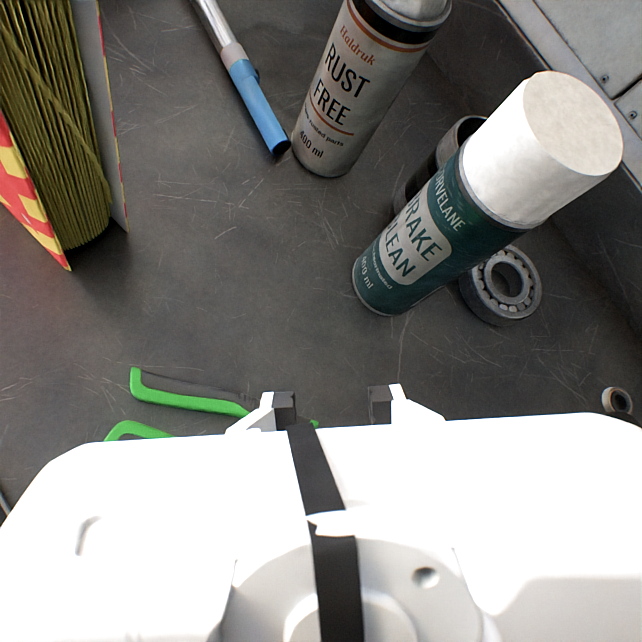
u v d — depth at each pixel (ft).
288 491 0.441
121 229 1.180
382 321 1.327
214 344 1.164
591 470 0.437
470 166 0.833
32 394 1.013
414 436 0.508
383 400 0.646
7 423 0.984
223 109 1.379
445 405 1.308
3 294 1.055
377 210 1.438
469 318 1.421
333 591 0.329
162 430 1.070
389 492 0.430
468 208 0.859
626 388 1.527
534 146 0.708
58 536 0.409
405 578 0.344
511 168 0.756
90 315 1.097
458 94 1.704
